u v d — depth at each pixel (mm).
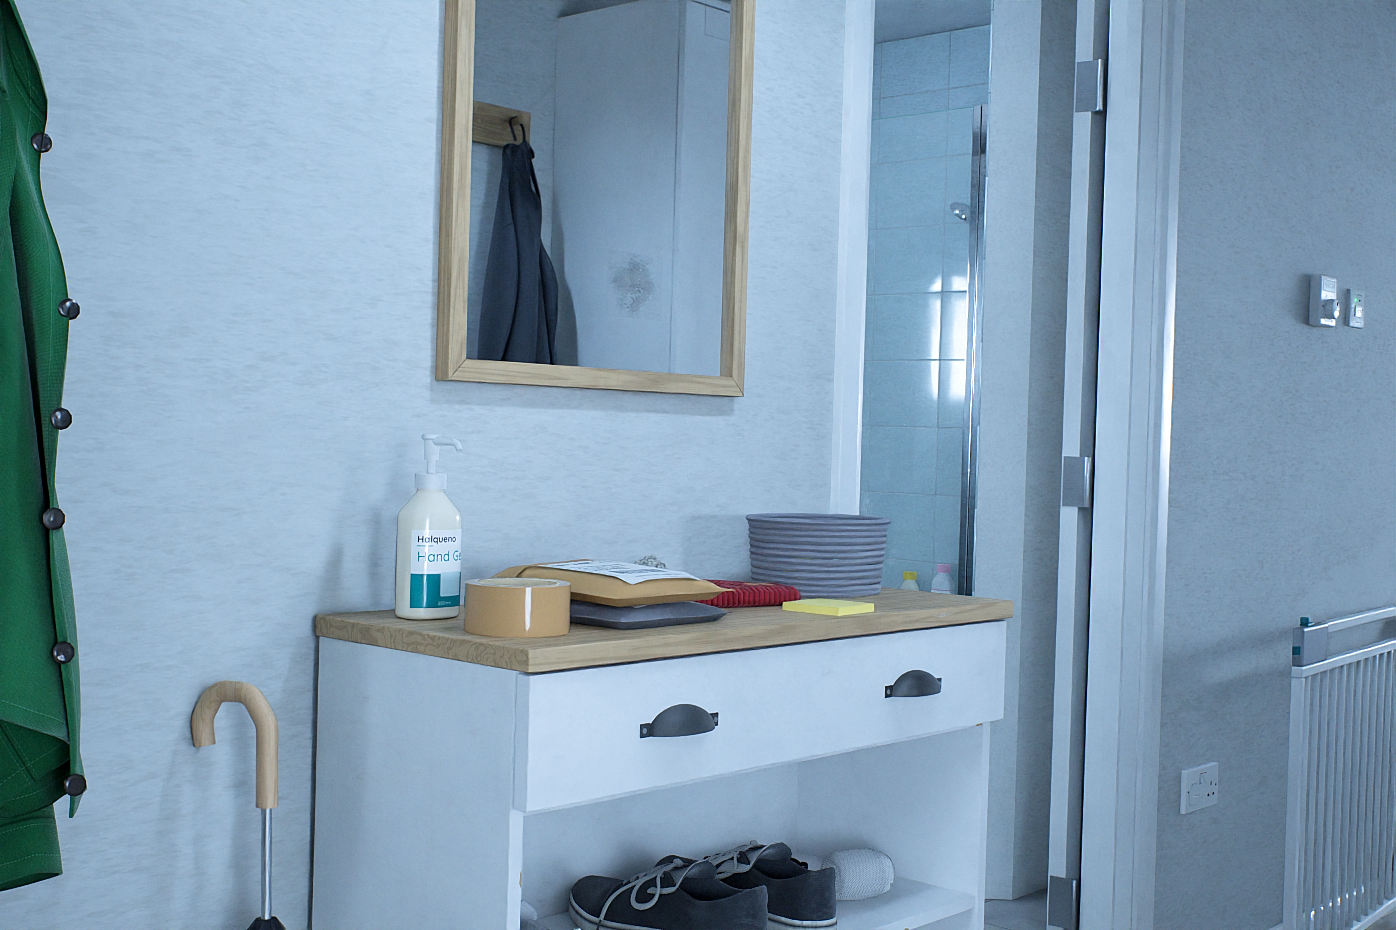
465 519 1887
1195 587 3252
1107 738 3121
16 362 1350
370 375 1783
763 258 2256
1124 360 3103
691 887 1893
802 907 1881
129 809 1592
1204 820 3316
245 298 1667
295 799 1731
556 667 1525
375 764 1661
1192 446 3222
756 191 2241
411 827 1621
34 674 1317
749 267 2235
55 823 1412
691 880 1892
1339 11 3679
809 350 2337
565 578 1732
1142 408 3090
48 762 1378
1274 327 3482
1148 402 3083
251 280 1671
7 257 1358
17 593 1317
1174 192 3099
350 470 1768
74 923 1555
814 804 2293
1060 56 4112
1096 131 3196
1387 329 3955
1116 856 3119
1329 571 3744
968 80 4926
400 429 1815
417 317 1827
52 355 1356
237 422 1665
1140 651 3093
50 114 1512
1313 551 3673
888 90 5122
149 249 1588
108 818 1577
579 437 2014
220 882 1668
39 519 1350
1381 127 3884
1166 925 3209
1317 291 3595
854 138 2372
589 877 1955
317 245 1728
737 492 2233
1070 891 3185
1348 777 3600
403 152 1805
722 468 2209
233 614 1669
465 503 1886
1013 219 4050
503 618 1580
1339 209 3716
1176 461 3174
